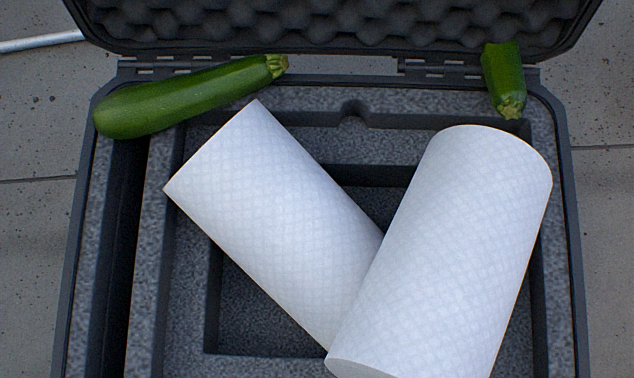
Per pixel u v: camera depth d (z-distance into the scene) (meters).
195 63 0.559
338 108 0.544
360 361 0.371
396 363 0.361
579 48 0.710
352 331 0.396
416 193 0.452
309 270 0.470
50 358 0.607
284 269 0.473
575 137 0.673
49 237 0.649
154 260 0.503
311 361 0.513
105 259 0.525
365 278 0.439
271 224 0.460
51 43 0.715
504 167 0.434
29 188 0.668
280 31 0.528
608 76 0.698
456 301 0.381
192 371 0.512
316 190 0.477
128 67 0.562
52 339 0.613
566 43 0.510
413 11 0.498
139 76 0.559
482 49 0.535
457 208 0.417
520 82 0.497
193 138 0.581
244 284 0.612
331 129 0.580
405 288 0.392
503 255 0.406
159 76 0.558
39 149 0.683
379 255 0.439
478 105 0.542
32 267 0.639
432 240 0.408
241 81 0.518
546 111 0.539
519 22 0.499
